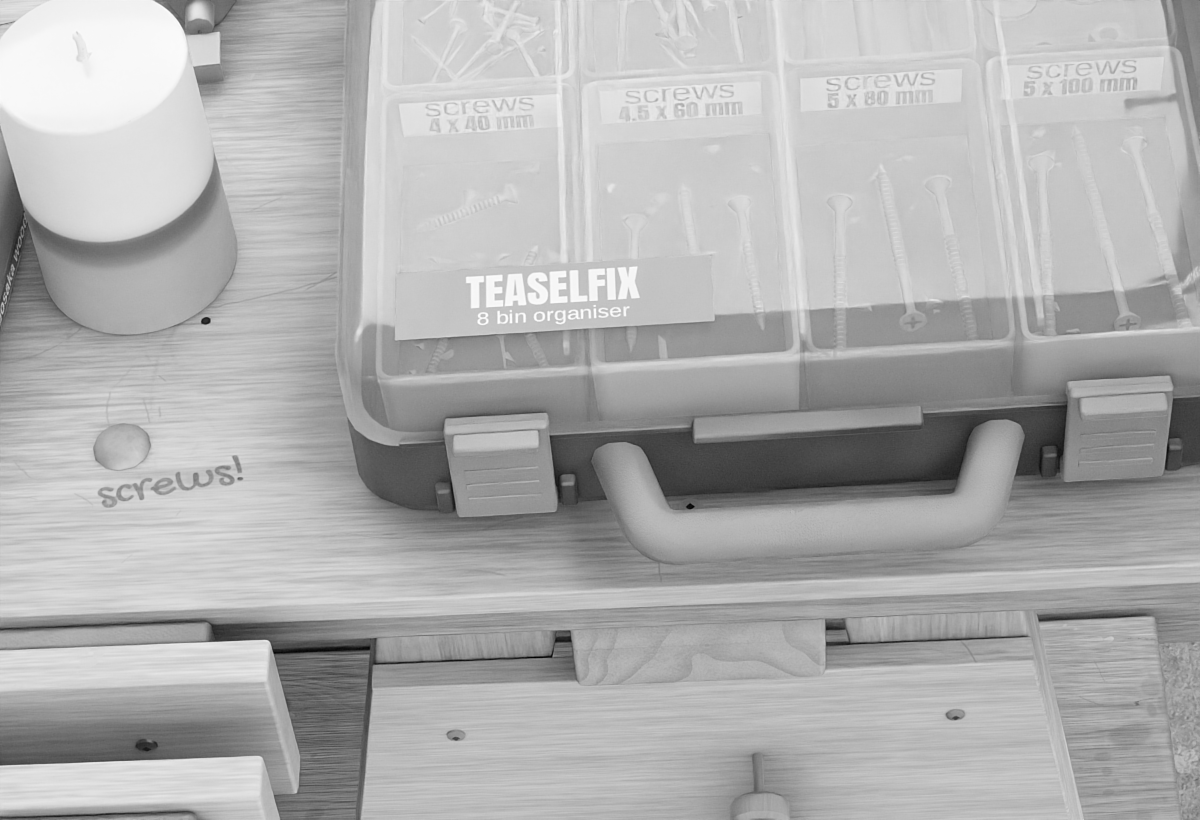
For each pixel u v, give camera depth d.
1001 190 1.176
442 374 1.136
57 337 1.250
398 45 1.274
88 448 1.216
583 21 1.236
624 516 1.132
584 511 1.182
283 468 1.204
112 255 1.210
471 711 1.274
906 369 1.139
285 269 1.262
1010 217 1.162
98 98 1.166
